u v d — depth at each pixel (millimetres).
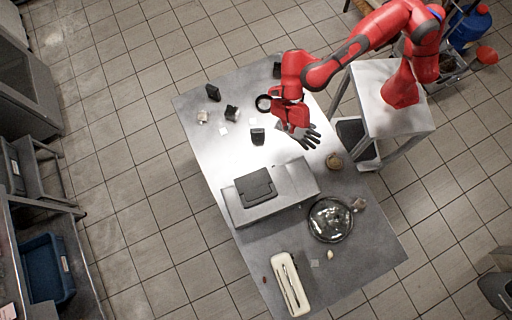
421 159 2355
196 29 2806
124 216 2271
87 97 2610
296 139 1463
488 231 2160
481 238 2146
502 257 1991
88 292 1876
